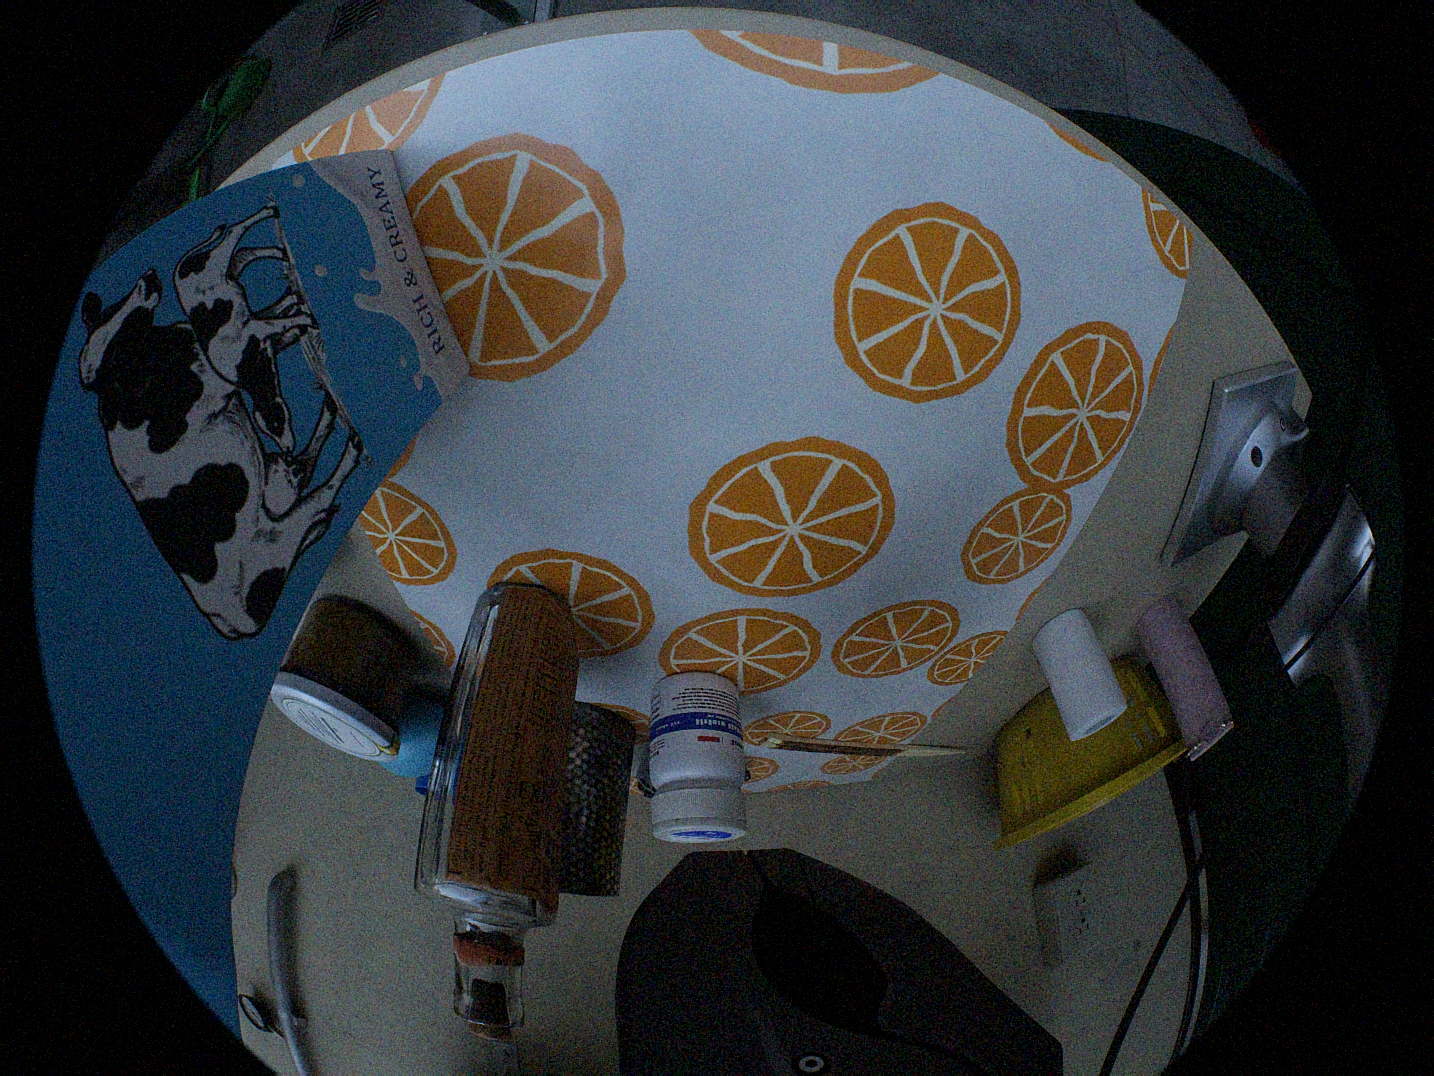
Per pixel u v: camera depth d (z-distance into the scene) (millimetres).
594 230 98
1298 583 86
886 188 91
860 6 377
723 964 58
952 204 92
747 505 167
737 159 87
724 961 59
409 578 185
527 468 150
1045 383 132
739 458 153
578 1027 234
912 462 156
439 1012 205
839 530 178
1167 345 112
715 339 123
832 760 373
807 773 395
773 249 105
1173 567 222
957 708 323
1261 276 143
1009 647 262
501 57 55
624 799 257
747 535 178
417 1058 142
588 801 232
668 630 218
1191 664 205
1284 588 97
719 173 89
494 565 182
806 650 238
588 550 179
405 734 229
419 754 231
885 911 73
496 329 114
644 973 53
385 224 73
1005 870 353
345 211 57
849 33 57
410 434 91
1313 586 72
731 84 71
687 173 89
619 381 131
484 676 153
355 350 71
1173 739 226
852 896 81
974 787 431
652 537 176
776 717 296
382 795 371
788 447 151
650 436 145
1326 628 56
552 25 51
